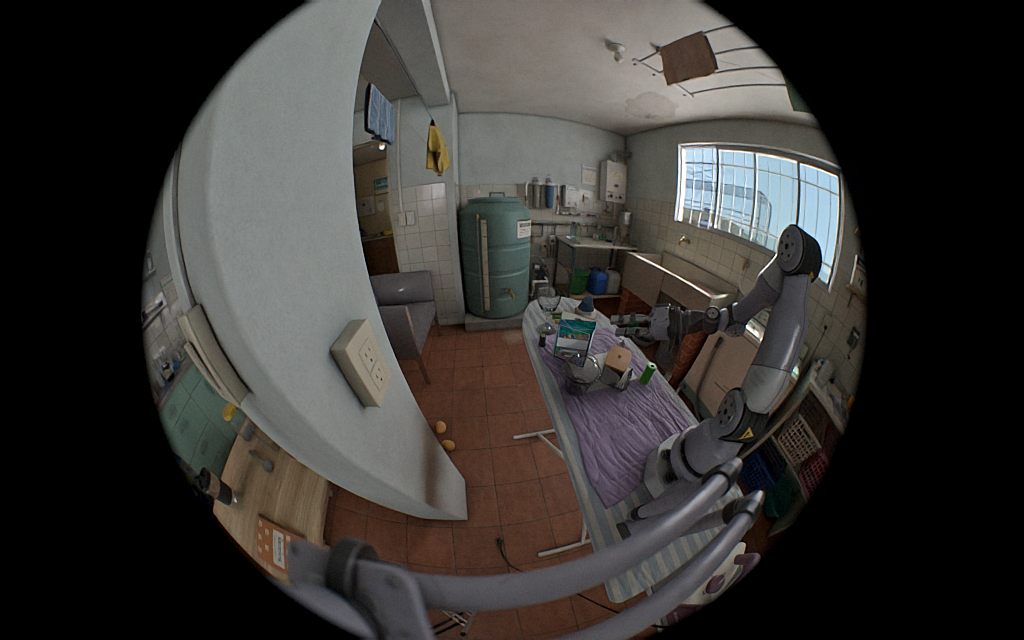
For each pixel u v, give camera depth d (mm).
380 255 3400
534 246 2601
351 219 240
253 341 78
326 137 135
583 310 735
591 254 2754
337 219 204
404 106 1141
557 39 470
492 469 948
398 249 1814
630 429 347
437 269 1973
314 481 256
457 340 2044
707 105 517
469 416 1285
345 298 234
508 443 1106
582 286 2467
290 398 109
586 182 2250
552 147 2000
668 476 194
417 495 307
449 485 569
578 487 259
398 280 1682
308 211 145
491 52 644
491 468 954
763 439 355
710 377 965
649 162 1714
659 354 1594
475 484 859
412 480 315
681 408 359
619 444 321
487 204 1704
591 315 725
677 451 200
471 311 2260
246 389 88
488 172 2087
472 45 554
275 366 100
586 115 1586
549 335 669
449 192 1644
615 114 1383
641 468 260
